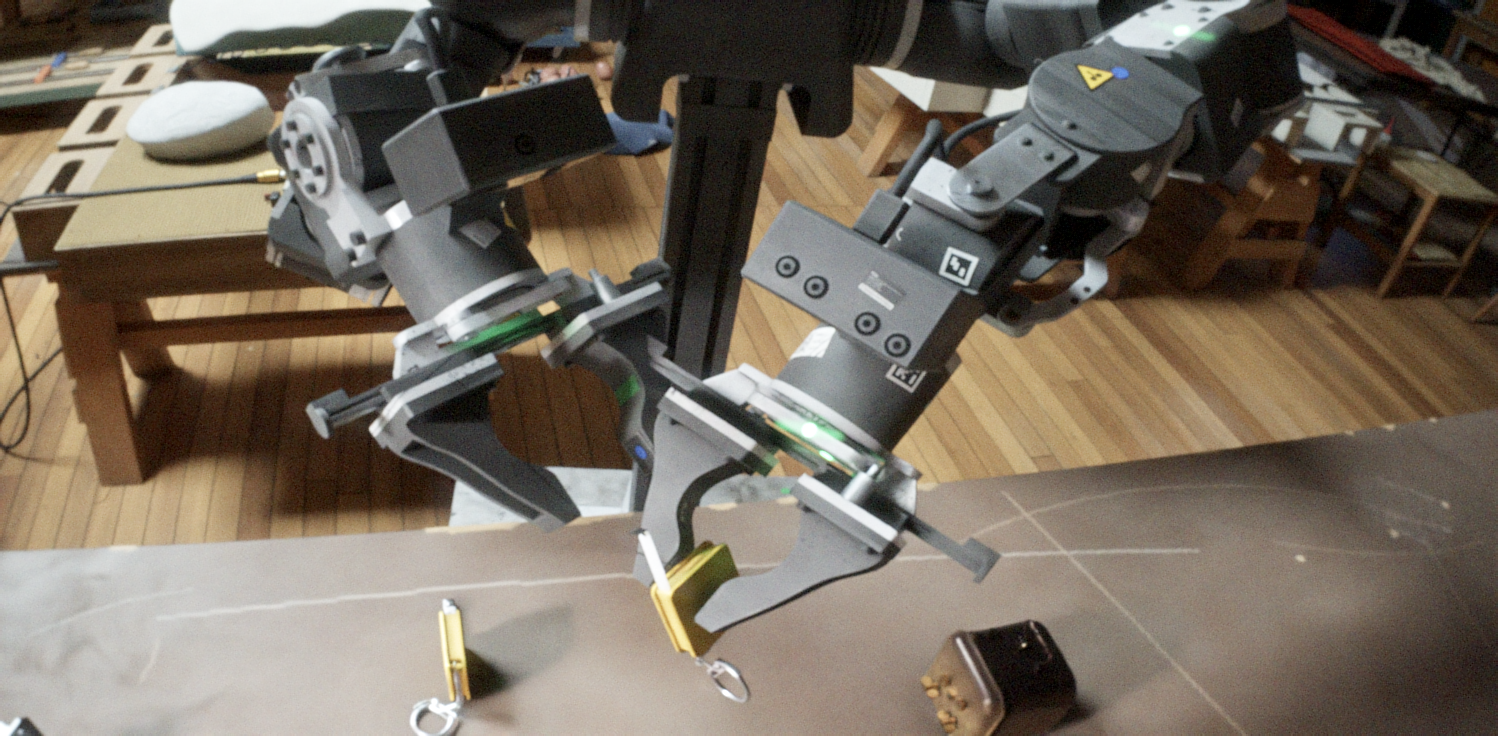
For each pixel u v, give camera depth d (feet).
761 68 1.923
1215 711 1.753
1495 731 1.733
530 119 1.058
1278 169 8.305
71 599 1.585
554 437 6.209
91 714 1.404
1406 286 10.230
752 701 1.678
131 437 5.167
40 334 6.264
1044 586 1.989
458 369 1.163
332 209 1.257
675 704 1.652
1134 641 1.888
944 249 1.236
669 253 2.336
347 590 1.740
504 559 1.864
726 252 2.383
